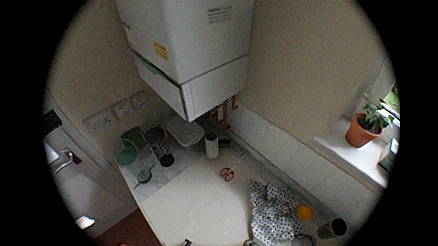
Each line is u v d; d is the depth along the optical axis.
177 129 0.896
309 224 0.625
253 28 0.494
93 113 0.734
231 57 0.497
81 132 0.732
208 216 0.660
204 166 0.828
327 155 0.520
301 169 0.644
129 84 0.798
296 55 0.437
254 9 0.455
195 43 0.377
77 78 0.604
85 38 0.550
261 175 0.796
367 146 0.476
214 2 0.347
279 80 0.524
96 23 0.550
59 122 0.592
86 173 0.866
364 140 0.433
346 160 0.446
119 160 0.604
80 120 0.701
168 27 0.312
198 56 0.405
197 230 0.620
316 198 0.651
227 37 0.438
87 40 0.559
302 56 0.425
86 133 0.755
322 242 0.567
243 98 0.710
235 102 0.757
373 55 0.292
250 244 0.509
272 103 0.598
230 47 0.469
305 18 0.366
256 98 0.649
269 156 0.771
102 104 0.747
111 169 0.977
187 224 0.636
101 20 0.557
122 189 1.170
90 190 0.946
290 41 0.428
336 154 0.464
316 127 0.504
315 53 0.394
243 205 0.693
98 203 1.054
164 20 0.303
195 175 0.793
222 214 0.666
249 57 0.569
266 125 0.674
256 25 0.480
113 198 1.147
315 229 0.608
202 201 0.705
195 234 0.609
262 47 0.507
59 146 0.671
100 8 0.528
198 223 0.640
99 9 0.528
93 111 0.729
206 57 0.425
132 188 0.739
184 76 0.408
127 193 1.237
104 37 0.602
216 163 0.841
